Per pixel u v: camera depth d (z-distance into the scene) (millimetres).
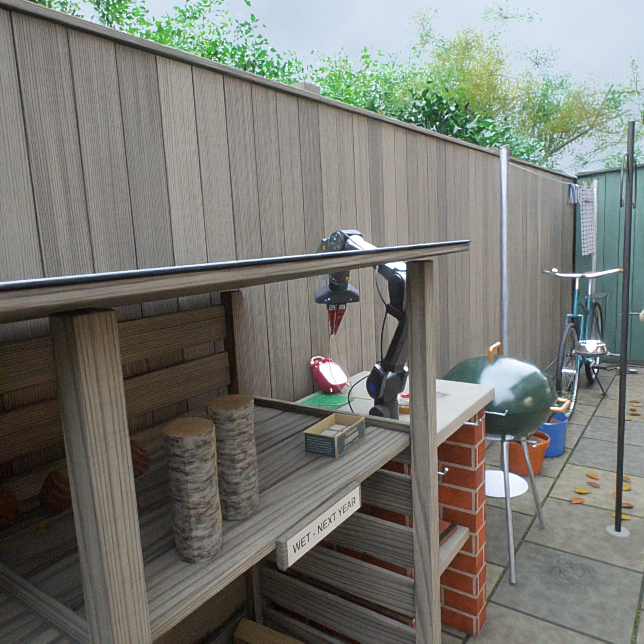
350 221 1953
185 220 1330
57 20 1041
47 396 1067
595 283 4873
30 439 993
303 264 635
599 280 5195
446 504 1785
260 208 1553
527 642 1765
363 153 2004
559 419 3301
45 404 1013
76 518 513
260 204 1552
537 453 2908
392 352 1300
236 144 1462
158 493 931
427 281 1059
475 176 2992
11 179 994
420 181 2417
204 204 1379
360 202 2002
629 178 2126
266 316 1598
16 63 996
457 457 1736
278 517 829
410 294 1075
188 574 697
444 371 2746
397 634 1251
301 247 1721
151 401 1210
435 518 1147
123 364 1205
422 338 1074
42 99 1033
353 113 1936
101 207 1144
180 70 1298
